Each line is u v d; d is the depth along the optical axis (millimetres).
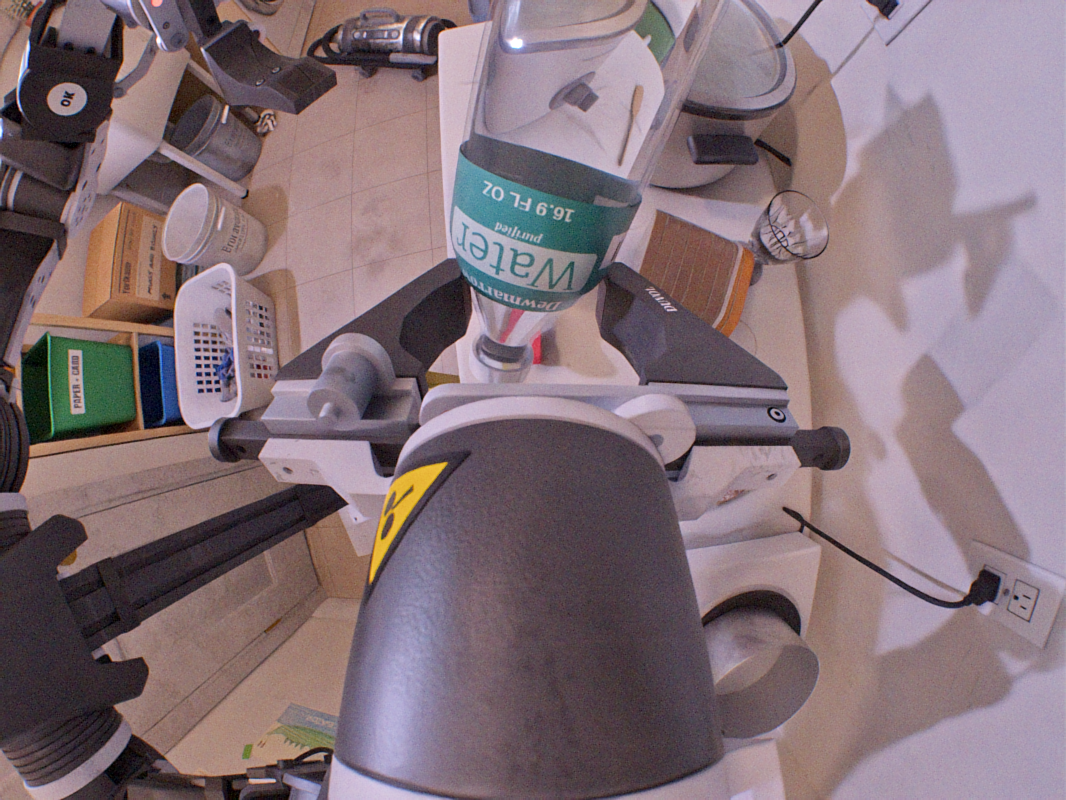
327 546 1294
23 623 66
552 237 95
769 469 77
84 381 593
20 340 101
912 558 290
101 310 729
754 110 248
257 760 503
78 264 668
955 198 175
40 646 71
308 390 77
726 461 76
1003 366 169
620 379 456
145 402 1062
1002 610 153
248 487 1021
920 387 277
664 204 429
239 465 983
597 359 455
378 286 1185
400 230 1161
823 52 244
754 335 442
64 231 116
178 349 970
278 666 871
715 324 342
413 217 1155
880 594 337
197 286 975
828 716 397
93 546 437
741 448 79
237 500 961
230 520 312
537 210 88
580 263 105
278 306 1206
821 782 361
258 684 771
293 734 612
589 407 55
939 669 215
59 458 378
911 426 295
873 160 258
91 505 448
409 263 1173
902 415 308
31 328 499
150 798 73
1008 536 164
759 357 445
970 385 210
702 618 402
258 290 1119
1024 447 151
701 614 404
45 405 571
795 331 438
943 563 242
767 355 444
